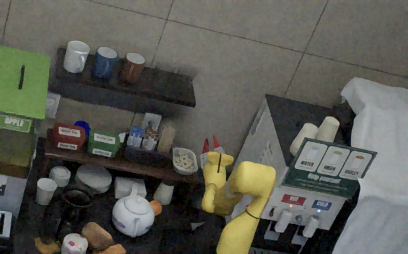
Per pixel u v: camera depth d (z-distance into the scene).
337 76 3.257
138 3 2.961
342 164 2.688
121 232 2.925
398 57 3.234
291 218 2.821
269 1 3.016
